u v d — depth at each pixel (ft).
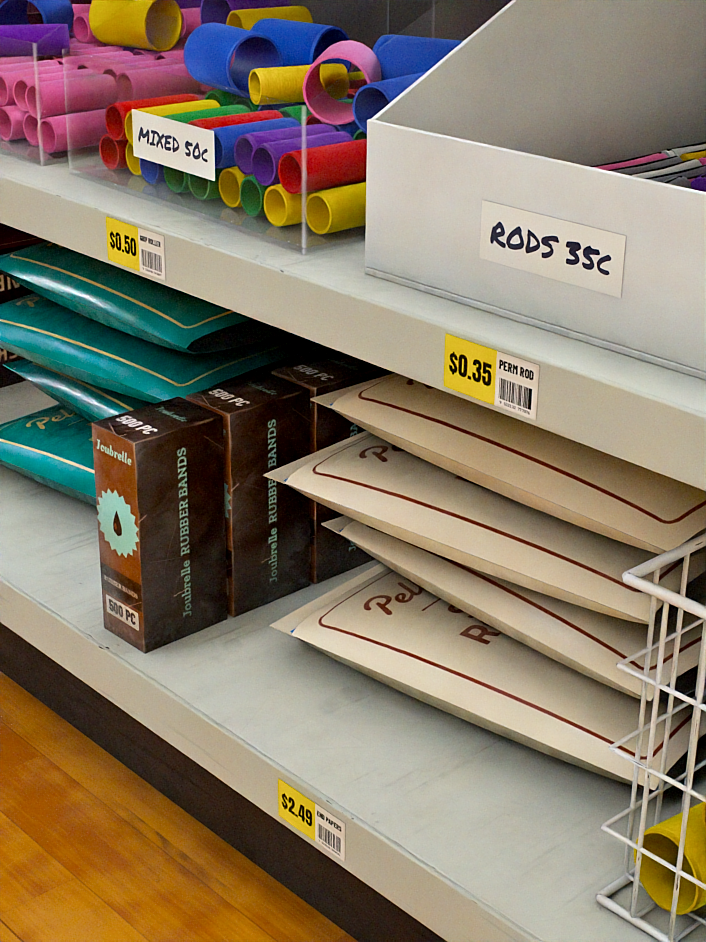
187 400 3.582
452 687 3.225
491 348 2.470
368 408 3.273
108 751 4.048
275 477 3.421
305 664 3.526
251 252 2.935
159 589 3.527
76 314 4.200
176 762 3.793
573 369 2.356
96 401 4.214
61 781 3.935
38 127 3.650
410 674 3.287
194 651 3.573
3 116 3.786
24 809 3.825
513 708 3.139
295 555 3.800
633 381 2.317
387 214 2.728
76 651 3.674
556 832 2.966
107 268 4.023
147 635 3.544
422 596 3.487
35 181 3.443
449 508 3.154
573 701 3.115
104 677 3.603
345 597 3.554
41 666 4.212
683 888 2.769
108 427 3.426
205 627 3.666
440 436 3.123
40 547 4.050
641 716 2.684
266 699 3.388
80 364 4.045
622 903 2.777
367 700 3.390
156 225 3.109
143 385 3.901
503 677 3.194
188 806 3.806
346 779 3.118
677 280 2.310
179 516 3.502
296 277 2.791
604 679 3.012
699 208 2.247
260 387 3.666
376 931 3.333
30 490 4.376
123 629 3.597
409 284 2.735
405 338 2.616
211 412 3.516
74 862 3.639
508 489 3.004
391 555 3.439
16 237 5.103
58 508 4.270
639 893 2.803
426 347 2.583
